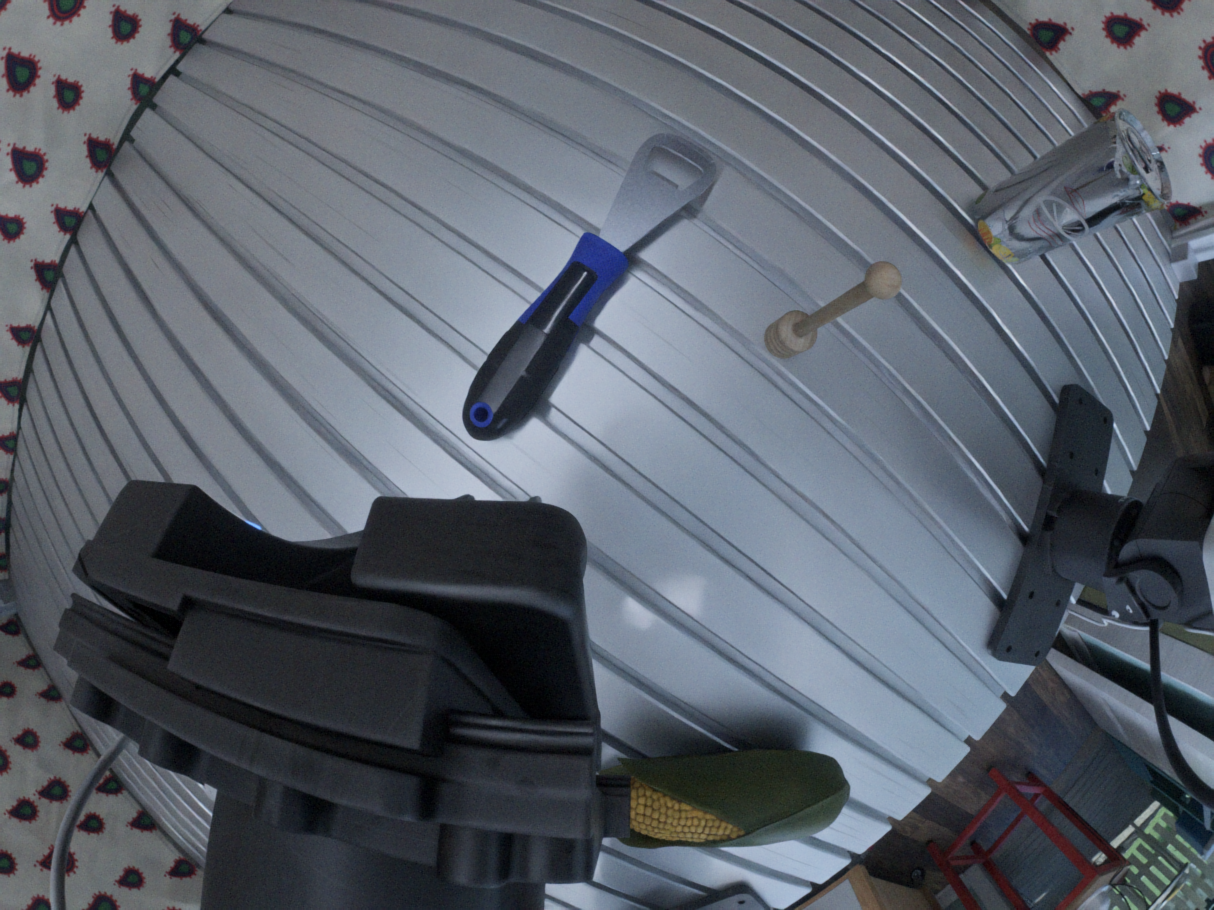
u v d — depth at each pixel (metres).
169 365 0.245
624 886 0.254
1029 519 0.223
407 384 0.236
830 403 0.227
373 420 0.239
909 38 0.205
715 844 0.184
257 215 0.234
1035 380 0.225
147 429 0.249
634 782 0.215
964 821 1.105
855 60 0.209
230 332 0.247
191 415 0.246
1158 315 0.202
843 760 0.239
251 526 0.054
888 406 0.225
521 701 0.063
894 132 0.212
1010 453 0.222
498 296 0.231
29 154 0.132
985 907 0.880
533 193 0.232
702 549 0.235
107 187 0.240
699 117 0.219
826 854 0.246
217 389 0.243
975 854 1.042
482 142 0.226
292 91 0.227
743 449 0.242
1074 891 0.425
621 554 0.237
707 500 0.233
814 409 0.239
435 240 0.231
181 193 0.248
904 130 0.211
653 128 0.221
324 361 0.238
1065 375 0.215
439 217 0.230
